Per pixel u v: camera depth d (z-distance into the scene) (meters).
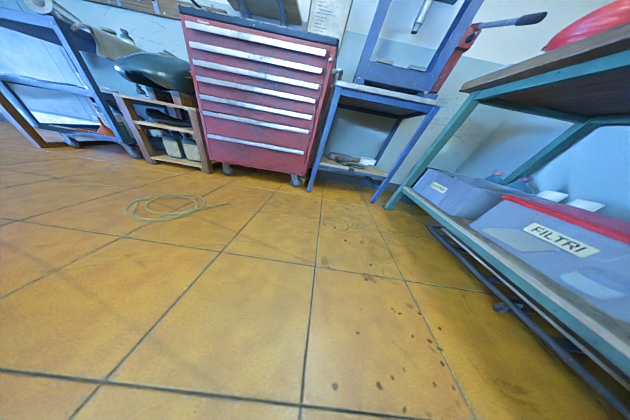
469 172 1.273
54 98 1.296
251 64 0.724
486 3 0.807
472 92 0.696
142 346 0.300
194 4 0.837
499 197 0.572
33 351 0.272
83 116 1.374
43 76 1.198
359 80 0.749
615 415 0.328
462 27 0.702
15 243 0.439
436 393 0.311
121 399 0.244
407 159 1.376
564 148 0.809
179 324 0.340
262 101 0.818
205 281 0.434
